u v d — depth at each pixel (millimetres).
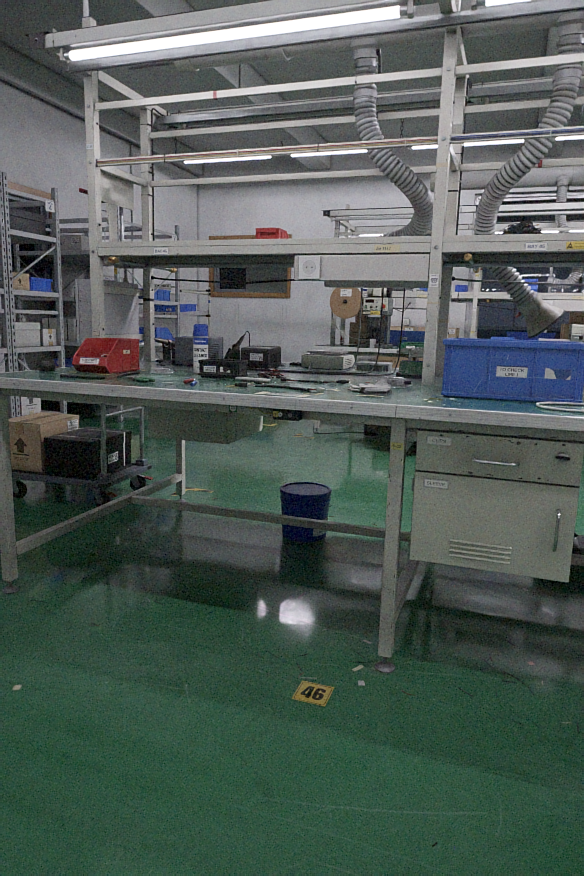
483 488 1663
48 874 1146
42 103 6385
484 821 1296
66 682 1748
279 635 2041
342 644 1995
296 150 2255
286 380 2207
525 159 2204
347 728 1582
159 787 1366
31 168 6321
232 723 1589
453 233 2489
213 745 1505
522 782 1411
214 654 1915
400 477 1732
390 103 2597
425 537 1739
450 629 2113
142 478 3654
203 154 2372
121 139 7667
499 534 1670
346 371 2745
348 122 2564
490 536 1679
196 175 9427
